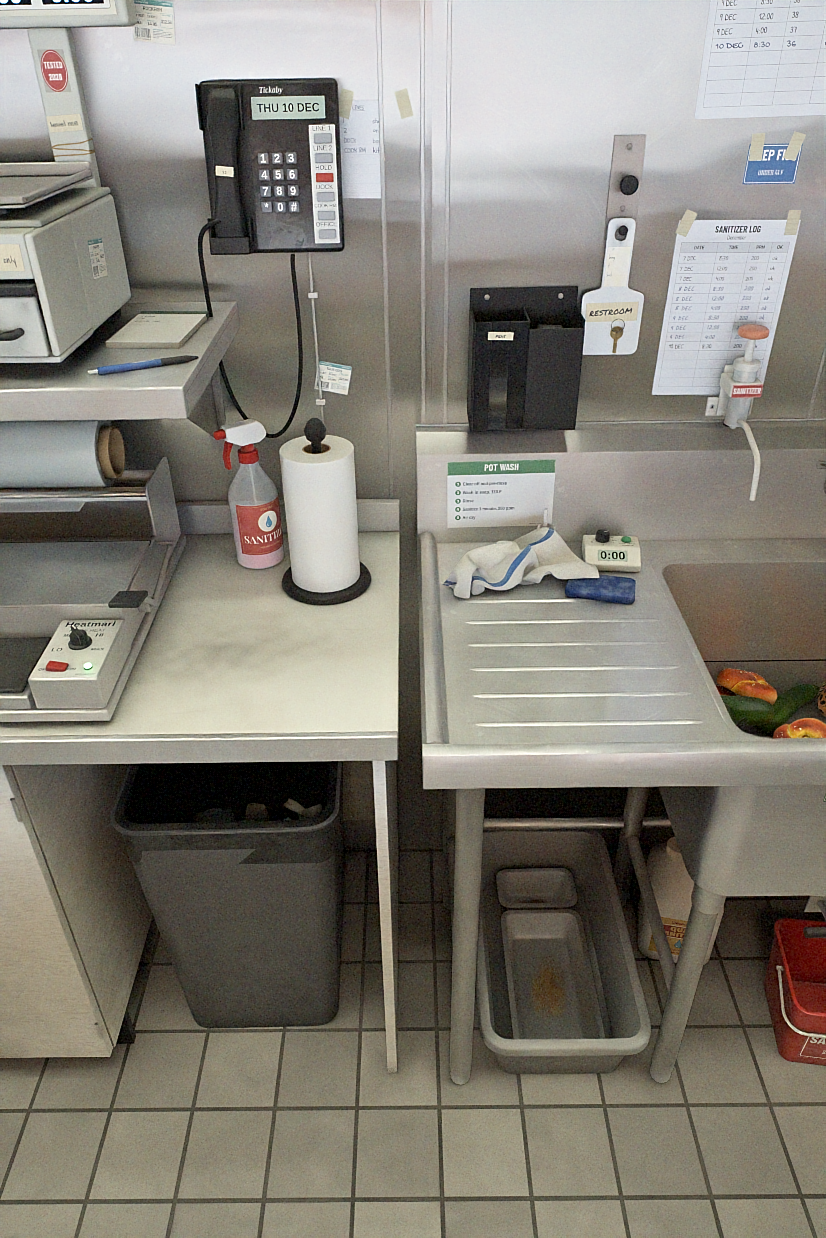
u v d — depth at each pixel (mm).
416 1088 1667
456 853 1314
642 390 1512
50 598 1267
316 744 1169
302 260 1393
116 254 1295
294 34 1226
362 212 1354
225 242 1289
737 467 1528
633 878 2071
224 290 1419
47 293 1062
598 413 1535
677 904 1775
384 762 1234
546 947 1910
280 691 1246
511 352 1381
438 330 1453
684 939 1442
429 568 1489
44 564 1349
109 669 1189
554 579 1495
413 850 2152
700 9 1210
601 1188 1518
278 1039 1752
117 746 1171
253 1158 1567
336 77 1254
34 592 1281
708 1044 1730
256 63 1245
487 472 1532
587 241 1377
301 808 1855
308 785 1874
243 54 1239
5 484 1408
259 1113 1632
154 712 1212
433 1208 1496
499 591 1469
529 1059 1634
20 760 1185
